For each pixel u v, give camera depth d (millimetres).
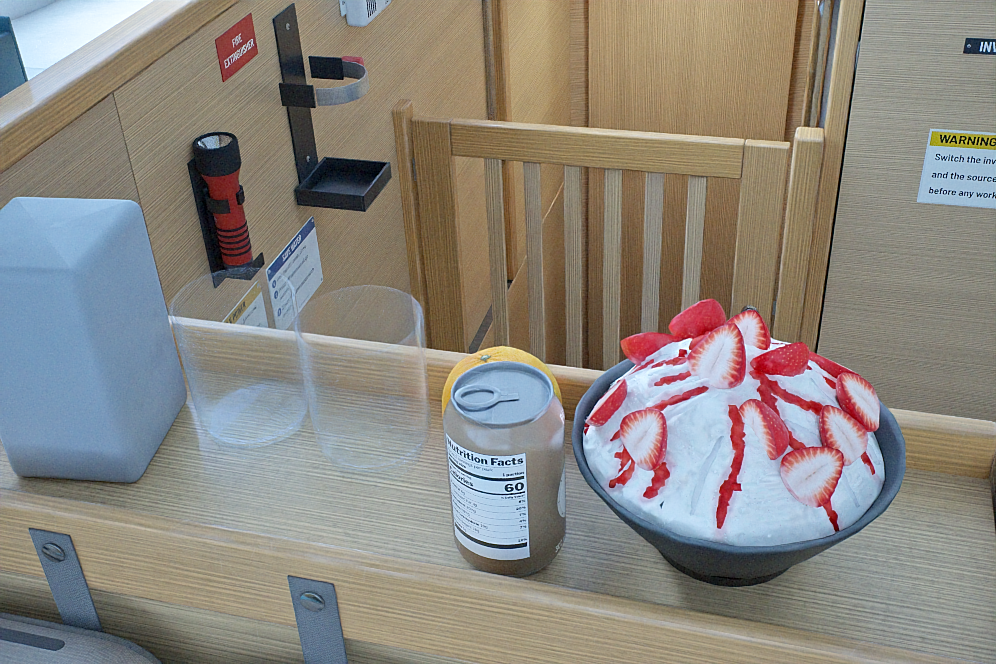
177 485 735
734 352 589
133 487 735
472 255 2357
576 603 592
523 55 2483
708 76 2842
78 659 681
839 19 1576
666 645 588
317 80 1541
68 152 1049
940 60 1567
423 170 1878
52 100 995
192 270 1285
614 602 590
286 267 1511
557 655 616
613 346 1974
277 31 1406
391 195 1863
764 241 1778
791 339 1851
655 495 588
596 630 596
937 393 1858
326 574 632
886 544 663
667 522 581
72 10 1266
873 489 601
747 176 1726
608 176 1795
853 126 1651
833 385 618
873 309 1805
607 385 682
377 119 1765
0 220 702
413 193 1904
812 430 584
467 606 614
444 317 2036
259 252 1437
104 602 734
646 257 1857
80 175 1070
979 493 694
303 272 1565
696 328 655
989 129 1601
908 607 624
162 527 654
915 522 677
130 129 1139
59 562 688
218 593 669
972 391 1838
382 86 1769
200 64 1251
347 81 1638
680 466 582
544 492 617
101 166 1100
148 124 1168
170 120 1206
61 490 736
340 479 732
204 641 728
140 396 729
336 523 699
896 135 1641
